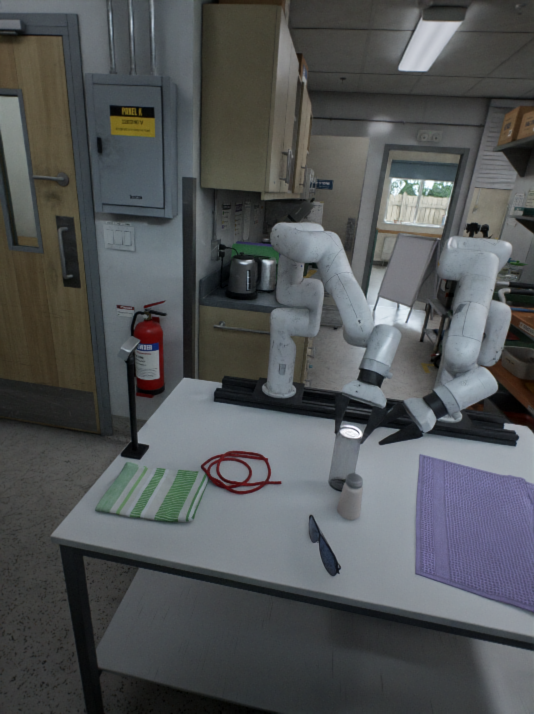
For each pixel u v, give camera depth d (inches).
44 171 77.34
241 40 67.80
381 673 45.37
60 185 77.79
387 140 202.84
